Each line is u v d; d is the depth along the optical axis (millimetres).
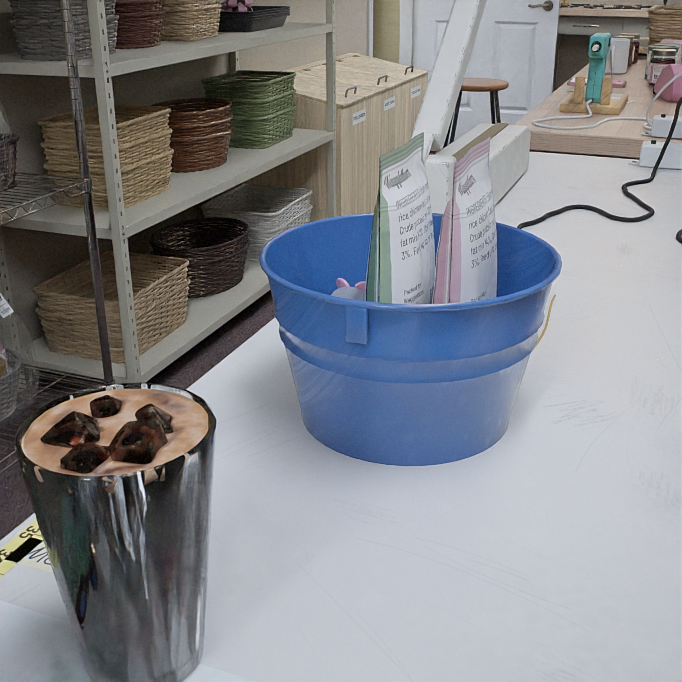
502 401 615
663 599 484
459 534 541
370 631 464
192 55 2540
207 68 3504
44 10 2230
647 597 486
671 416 676
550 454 626
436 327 549
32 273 2724
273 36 2991
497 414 620
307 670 438
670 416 676
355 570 510
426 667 440
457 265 580
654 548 526
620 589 492
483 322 556
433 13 5806
